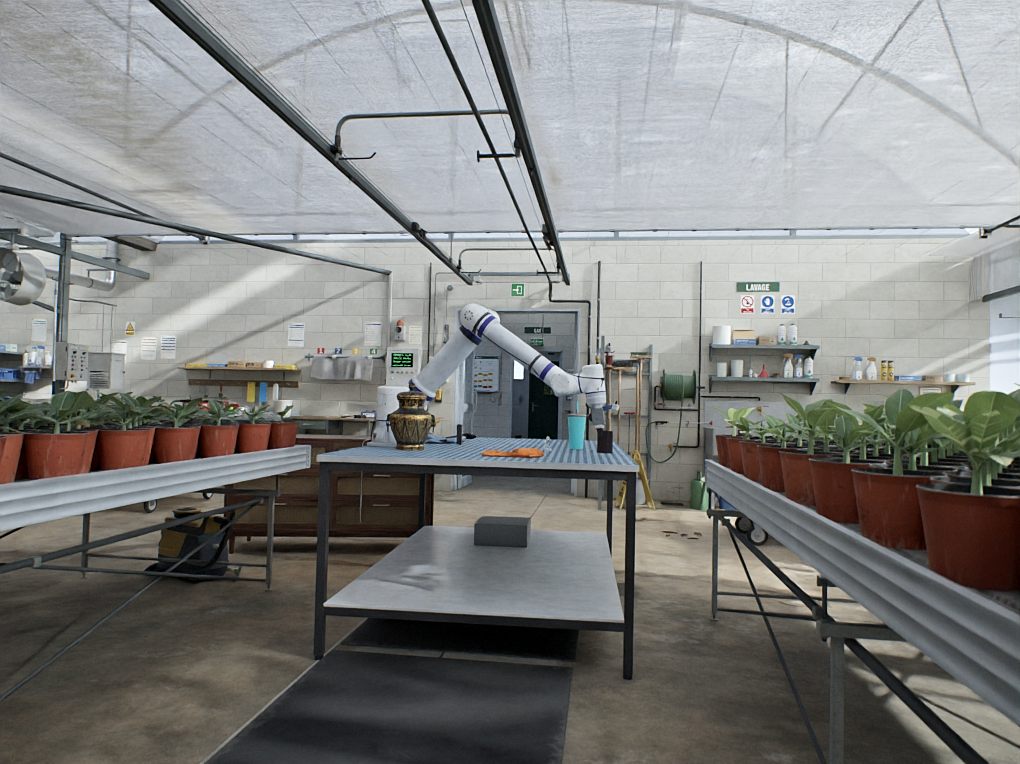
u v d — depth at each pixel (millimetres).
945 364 7714
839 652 1677
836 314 7887
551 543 4218
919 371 7748
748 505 2600
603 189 5640
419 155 4967
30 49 3568
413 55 3546
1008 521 1160
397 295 8589
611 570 3559
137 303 9057
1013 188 5383
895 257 7823
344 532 4815
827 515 1883
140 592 2859
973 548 1181
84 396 2509
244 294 8861
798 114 4131
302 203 6258
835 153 4733
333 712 2363
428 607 2840
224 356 8869
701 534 5881
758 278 8016
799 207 5976
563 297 8312
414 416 3245
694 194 5719
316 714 2345
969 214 6052
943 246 7759
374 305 8624
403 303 8575
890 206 5906
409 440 3266
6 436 2086
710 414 8019
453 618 2806
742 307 8026
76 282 8365
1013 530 1161
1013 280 6865
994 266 7227
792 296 7956
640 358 8059
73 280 8303
